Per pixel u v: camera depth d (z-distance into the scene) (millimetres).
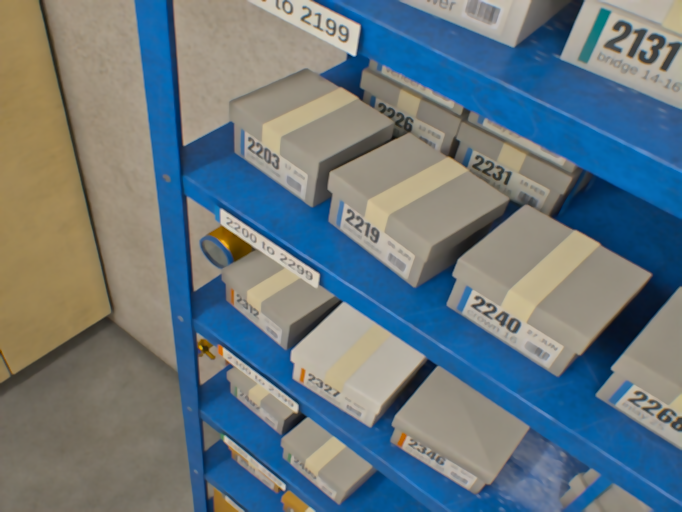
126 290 1867
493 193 603
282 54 953
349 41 437
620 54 387
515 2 395
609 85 397
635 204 703
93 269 1829
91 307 1925
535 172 645
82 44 1266
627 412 543
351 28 430
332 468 953
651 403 521
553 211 673
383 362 776
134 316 1948
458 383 767
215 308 881
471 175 615
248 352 844
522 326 554
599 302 535
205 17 1008
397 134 730
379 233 604
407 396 824
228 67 1042
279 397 832
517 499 755
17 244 1576
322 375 772
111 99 1317
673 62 374
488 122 648
